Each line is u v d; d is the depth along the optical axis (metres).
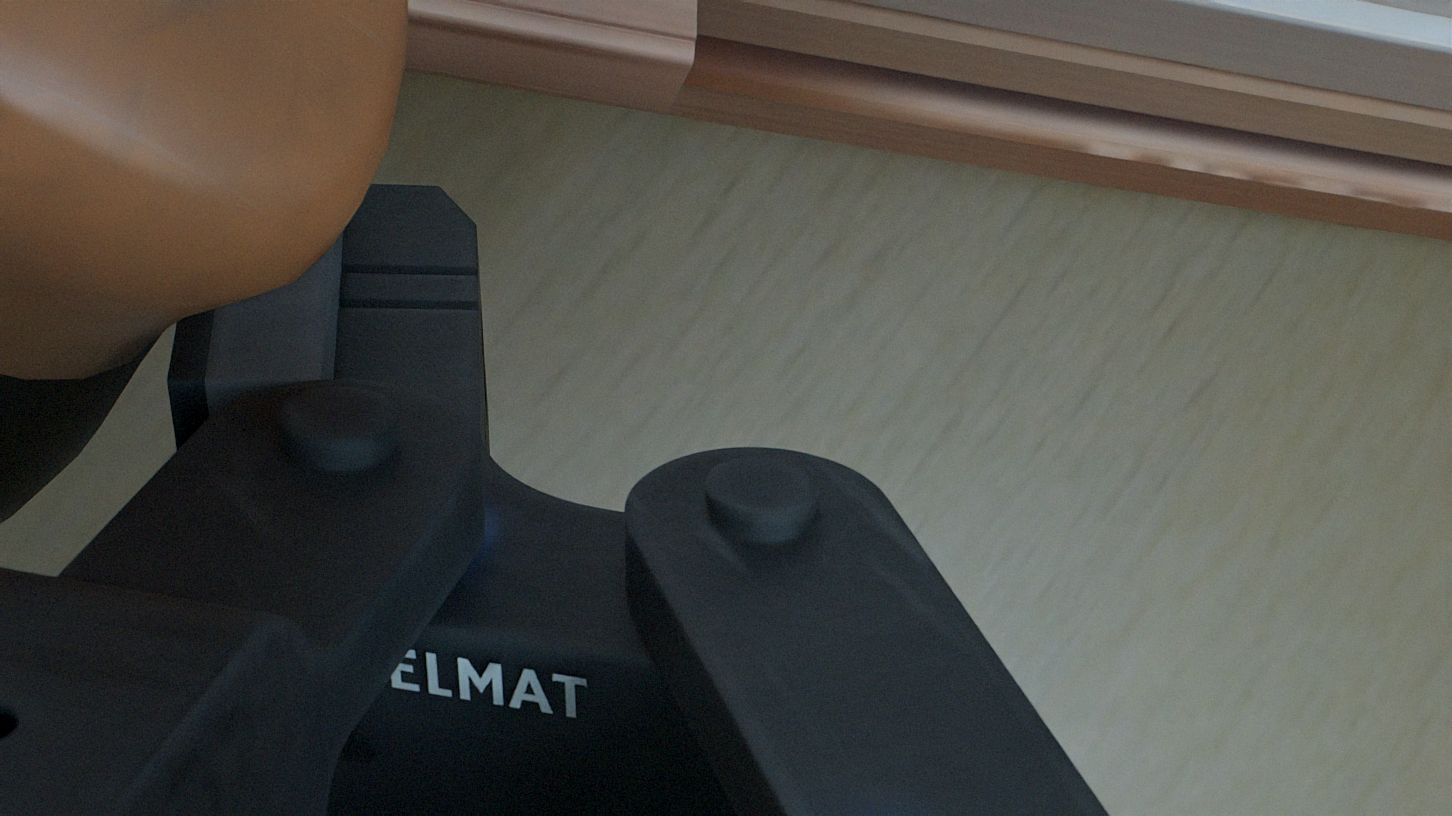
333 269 0.135
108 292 0.115
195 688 0.093
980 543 0.350
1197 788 0.364
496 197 0.323
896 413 0.344
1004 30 0.290
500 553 0.121
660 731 0.117
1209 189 0.332
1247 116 0.313
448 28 0.251
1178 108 0.311
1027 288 0.350
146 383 0.309
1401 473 0.374
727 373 0.335
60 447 0.137
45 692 0.092
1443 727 0.379
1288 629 0.368
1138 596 0.359
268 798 0.100
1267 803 0.369
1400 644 0.375
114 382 0.132
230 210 0.111
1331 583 0.370
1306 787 0.371
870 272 0.342
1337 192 0.329
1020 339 0.350
